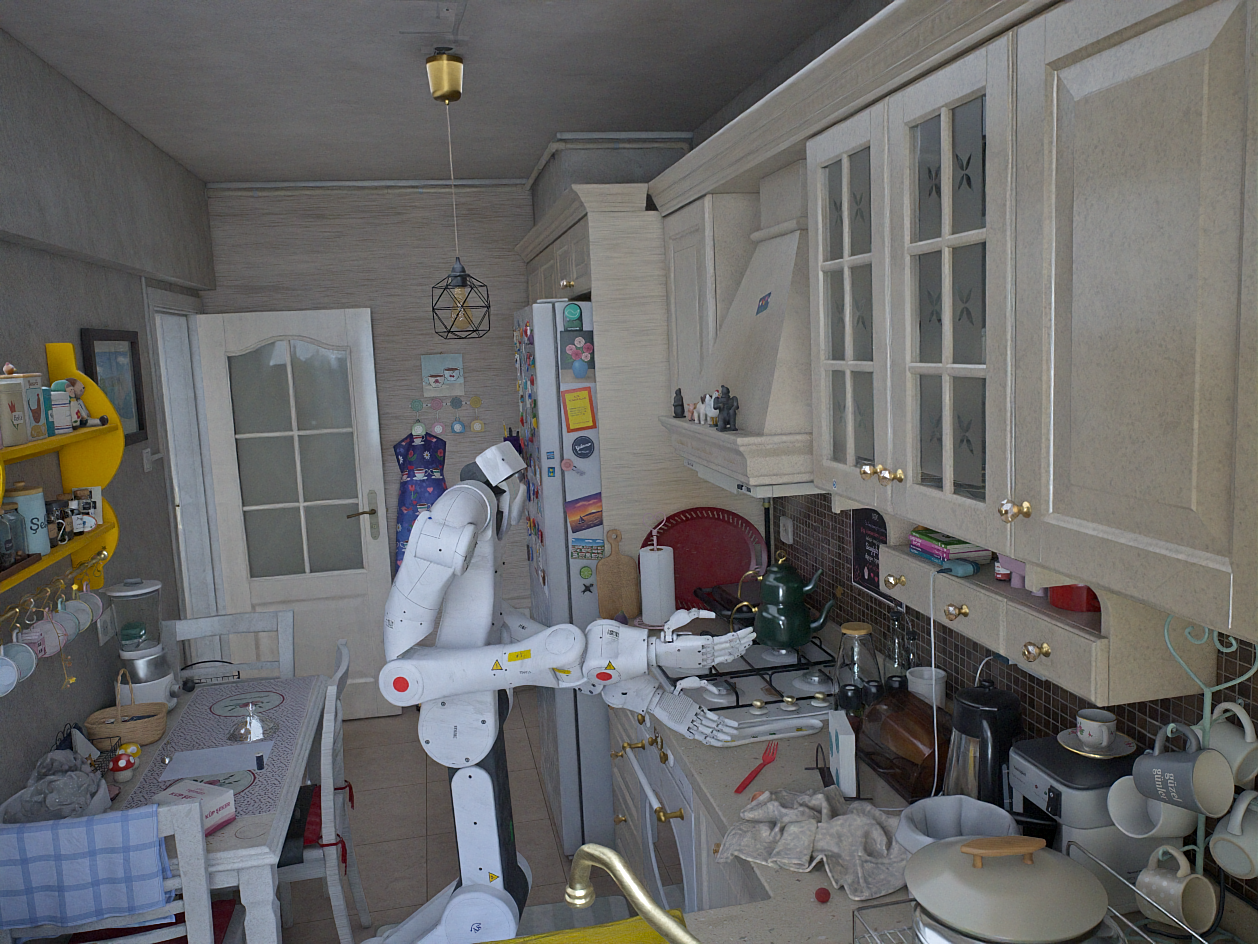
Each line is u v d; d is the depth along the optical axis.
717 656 1.742
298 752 2.613
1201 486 1.004
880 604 2.528
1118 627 1.392
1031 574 1.359
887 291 1.646
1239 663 1.396
